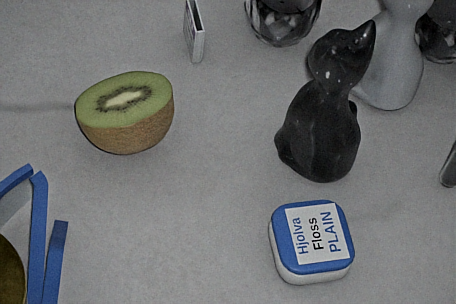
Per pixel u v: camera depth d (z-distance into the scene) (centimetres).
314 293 64.9
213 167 68.8
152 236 65.8
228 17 75.3
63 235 63.2
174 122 70.3
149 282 64.2
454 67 75.0
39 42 72.5
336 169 67.4
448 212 68.8
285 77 73.1
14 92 70.2
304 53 74.3
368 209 68.3
